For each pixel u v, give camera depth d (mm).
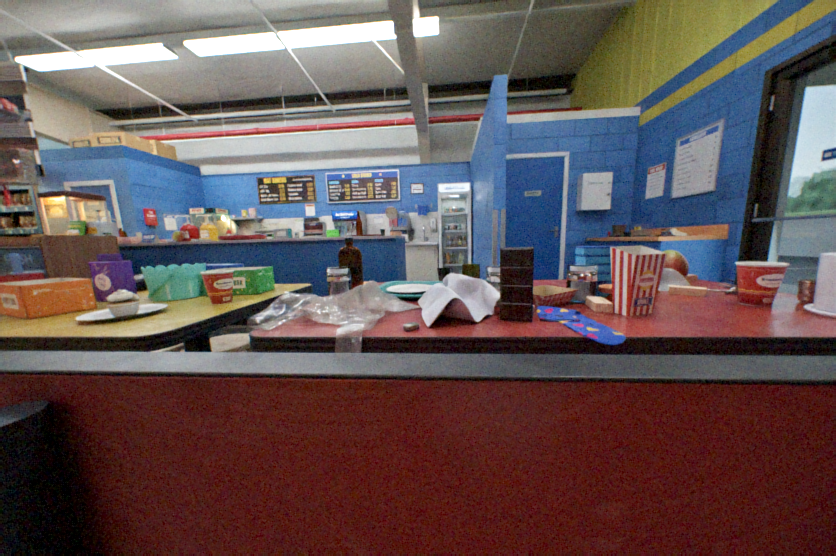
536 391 144
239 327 3128
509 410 147
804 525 144
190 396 162
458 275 728
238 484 169
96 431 171
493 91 2567
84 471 177
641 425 143
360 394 153
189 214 5579
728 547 149
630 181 3562
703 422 140
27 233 4829
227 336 1472
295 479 165
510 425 148
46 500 160
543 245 3789
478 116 4945
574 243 3737
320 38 3845
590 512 153
